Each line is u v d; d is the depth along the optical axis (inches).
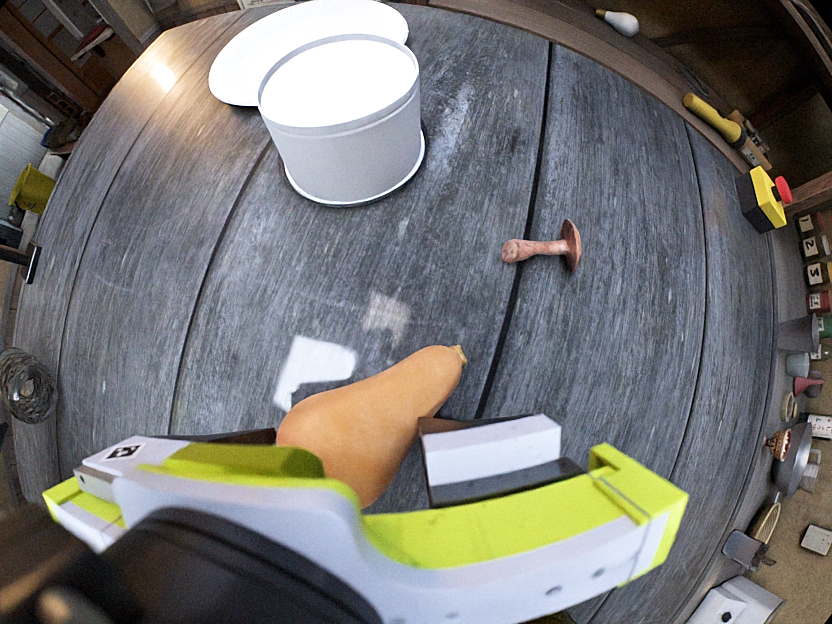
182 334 7.00
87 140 7.87
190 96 7.93
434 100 7.84
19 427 6.13
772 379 7.14
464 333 7.13
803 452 8.34
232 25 8.54
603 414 6.97
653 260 7.45
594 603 6.21
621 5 10.53
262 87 4.76
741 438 6.85
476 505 2.17
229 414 6.82
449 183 7.51
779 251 12.87
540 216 7.47
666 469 6.78
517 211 7.47
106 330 6.94
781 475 8.75
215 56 8.22
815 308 10.97
